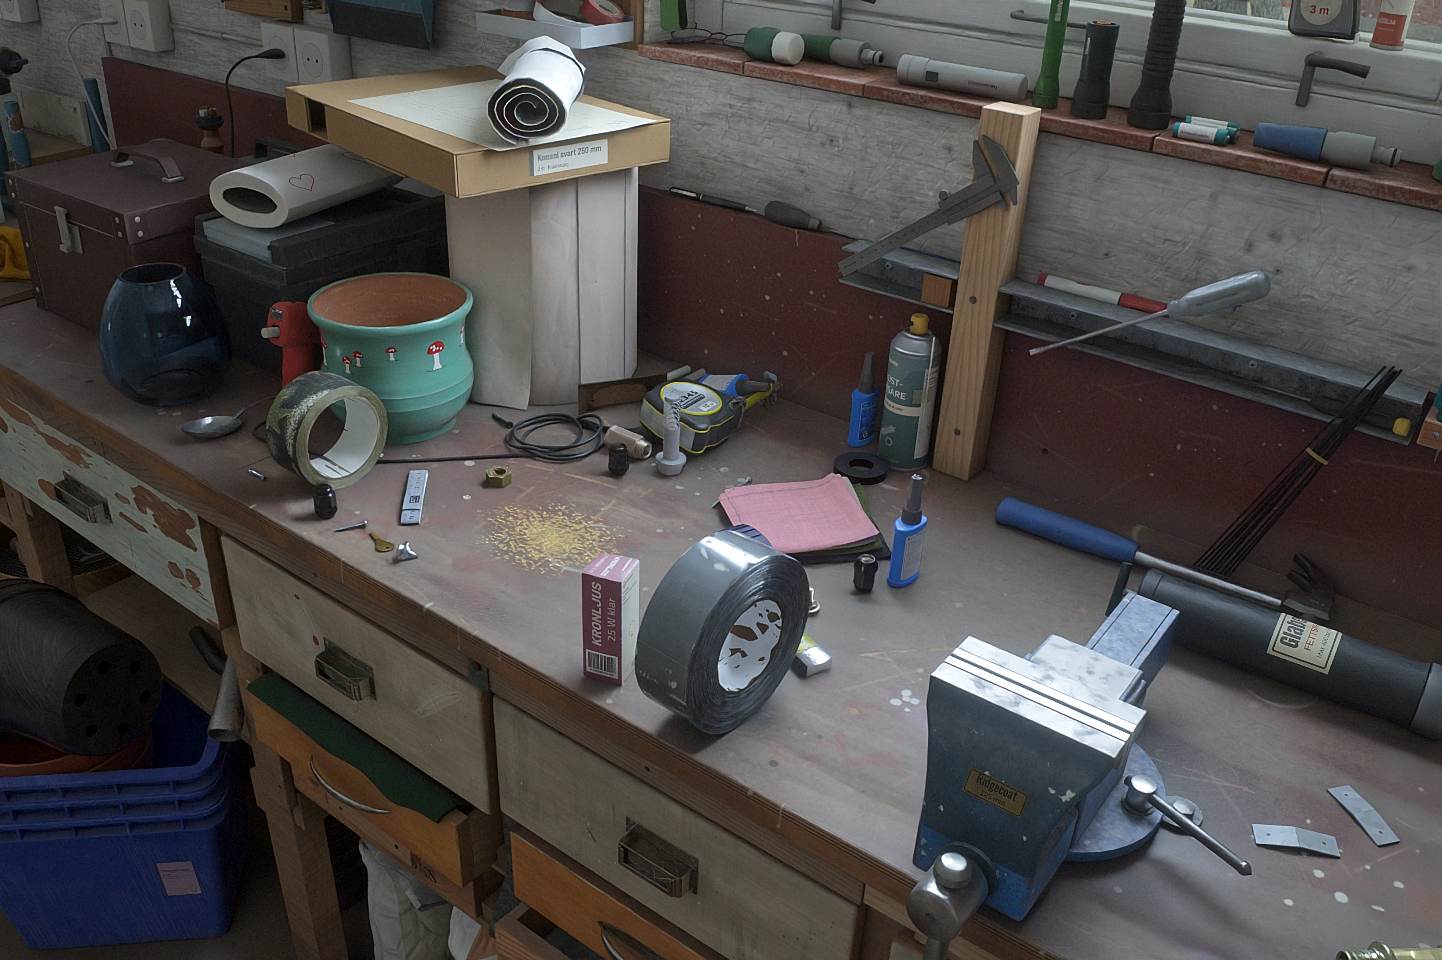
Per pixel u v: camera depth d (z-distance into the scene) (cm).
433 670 110.5
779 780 89.0
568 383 142.5
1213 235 111.3
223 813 163.6
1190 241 112.9
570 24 137.8
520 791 110.6
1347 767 92.3
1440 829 86.5
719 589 85.9
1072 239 120.0
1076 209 118.6
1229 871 82.4
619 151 129.3
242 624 132.6
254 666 138.4
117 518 145.5
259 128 194.0
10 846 159.6
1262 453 113.9
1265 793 89.5
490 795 113.5
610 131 127.5
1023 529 121.3
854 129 130.4
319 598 119.0
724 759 90.7
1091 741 71.6
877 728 94.6
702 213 144.7
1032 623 108.0
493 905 128.9
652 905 104.3
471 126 125.5
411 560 112.8
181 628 178.6
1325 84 114.1
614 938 110.4
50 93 235.1
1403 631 109.0
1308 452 106.1
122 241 142.9
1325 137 102.3
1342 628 109.0
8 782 152.5
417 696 114.2
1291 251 107.6
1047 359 124.2
